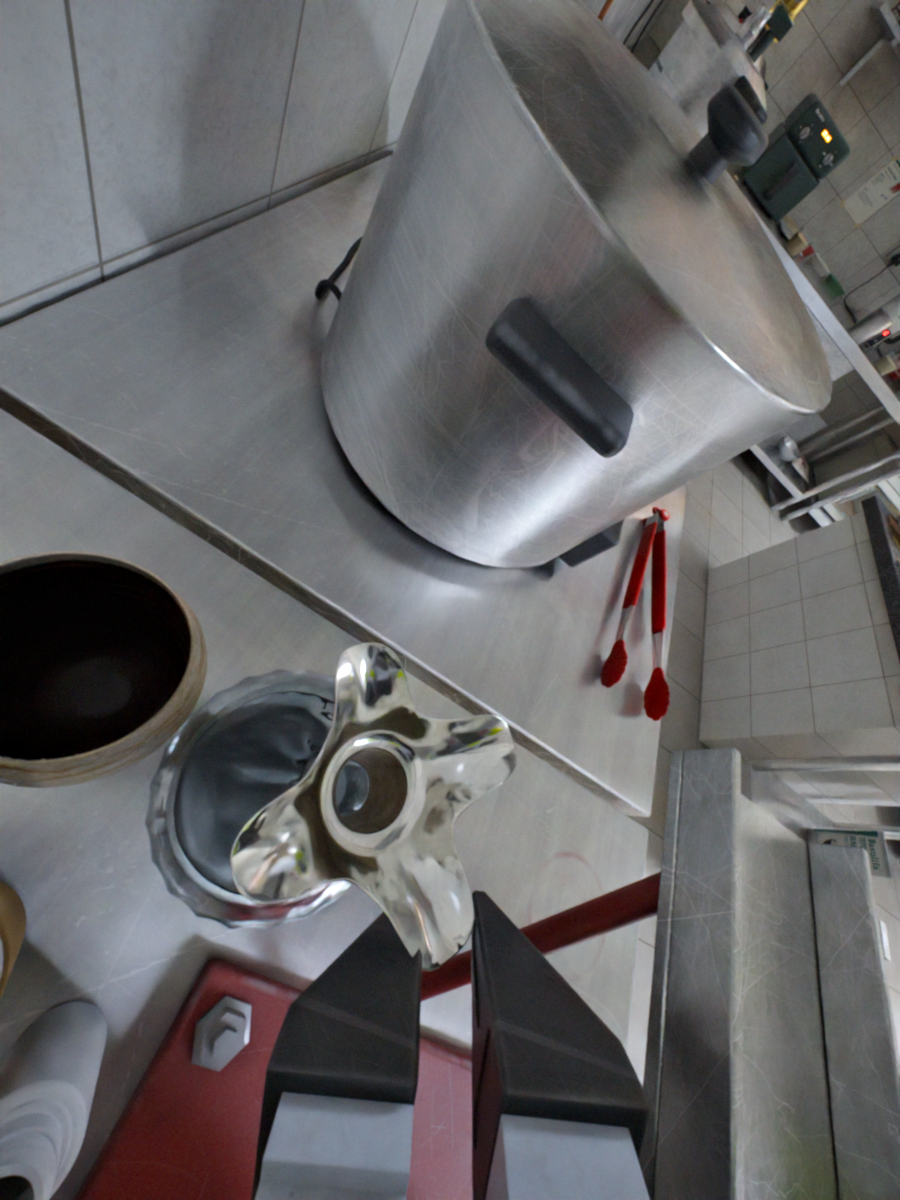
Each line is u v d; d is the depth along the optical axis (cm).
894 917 206.5
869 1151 12.6
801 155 211.0
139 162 29.1
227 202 38.3
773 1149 12.0
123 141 27.3
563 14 21.5
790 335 24.2
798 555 191.1
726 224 23.7
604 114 19.1
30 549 23.9
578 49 20.4
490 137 18.0
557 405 19.5
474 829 31.4
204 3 26.4
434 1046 24.7
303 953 24.0
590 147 17.7
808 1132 12.8
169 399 30.6
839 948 15.3
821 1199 12.2
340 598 32.1
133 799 22.5
